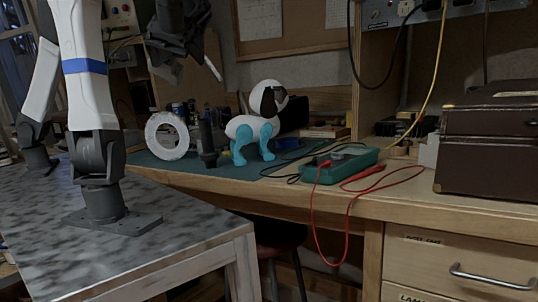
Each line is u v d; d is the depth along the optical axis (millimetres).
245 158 1128
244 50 1551
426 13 878
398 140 907
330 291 1688
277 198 900
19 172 1186
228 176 997
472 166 655
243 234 622
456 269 728
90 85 612
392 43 1110
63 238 675
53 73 1019
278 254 1221
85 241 650
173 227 650
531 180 608
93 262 576
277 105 1010
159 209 736
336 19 1274
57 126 1548
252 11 1455
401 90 1194
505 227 618
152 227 656
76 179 668
